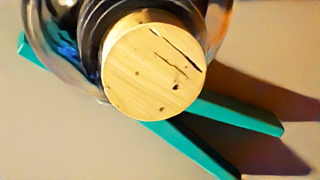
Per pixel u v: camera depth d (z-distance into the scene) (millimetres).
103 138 235
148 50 119
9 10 218
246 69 233
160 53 119
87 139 235
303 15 229
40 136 232
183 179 243
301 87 237
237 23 227
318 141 244
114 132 235
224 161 238
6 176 236
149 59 119
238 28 228
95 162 238
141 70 120
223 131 239
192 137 230
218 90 234
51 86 227
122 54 119
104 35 130
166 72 121
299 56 233
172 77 121
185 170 242
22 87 226
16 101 228
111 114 233
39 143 233
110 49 118
